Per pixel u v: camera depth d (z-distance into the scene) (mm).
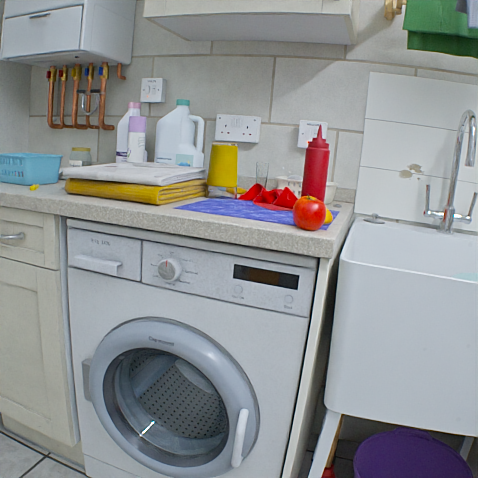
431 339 732
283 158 1351
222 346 906
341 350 802
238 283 853
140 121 1291
